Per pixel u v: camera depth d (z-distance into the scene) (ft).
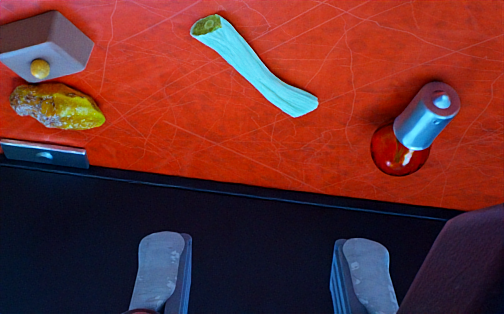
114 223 1.464
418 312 0.325
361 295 0.738
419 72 1.132
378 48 1.098
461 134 1.252
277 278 1.430
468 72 1.119
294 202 1.472
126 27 1.131
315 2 1.035
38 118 1.279
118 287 1.430
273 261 1.439
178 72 1.207
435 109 1.122
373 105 1.214
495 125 1.220
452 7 1.013
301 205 1.468
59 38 1.122
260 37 1.110
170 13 1.092
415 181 1.395
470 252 0.310
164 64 1.194
